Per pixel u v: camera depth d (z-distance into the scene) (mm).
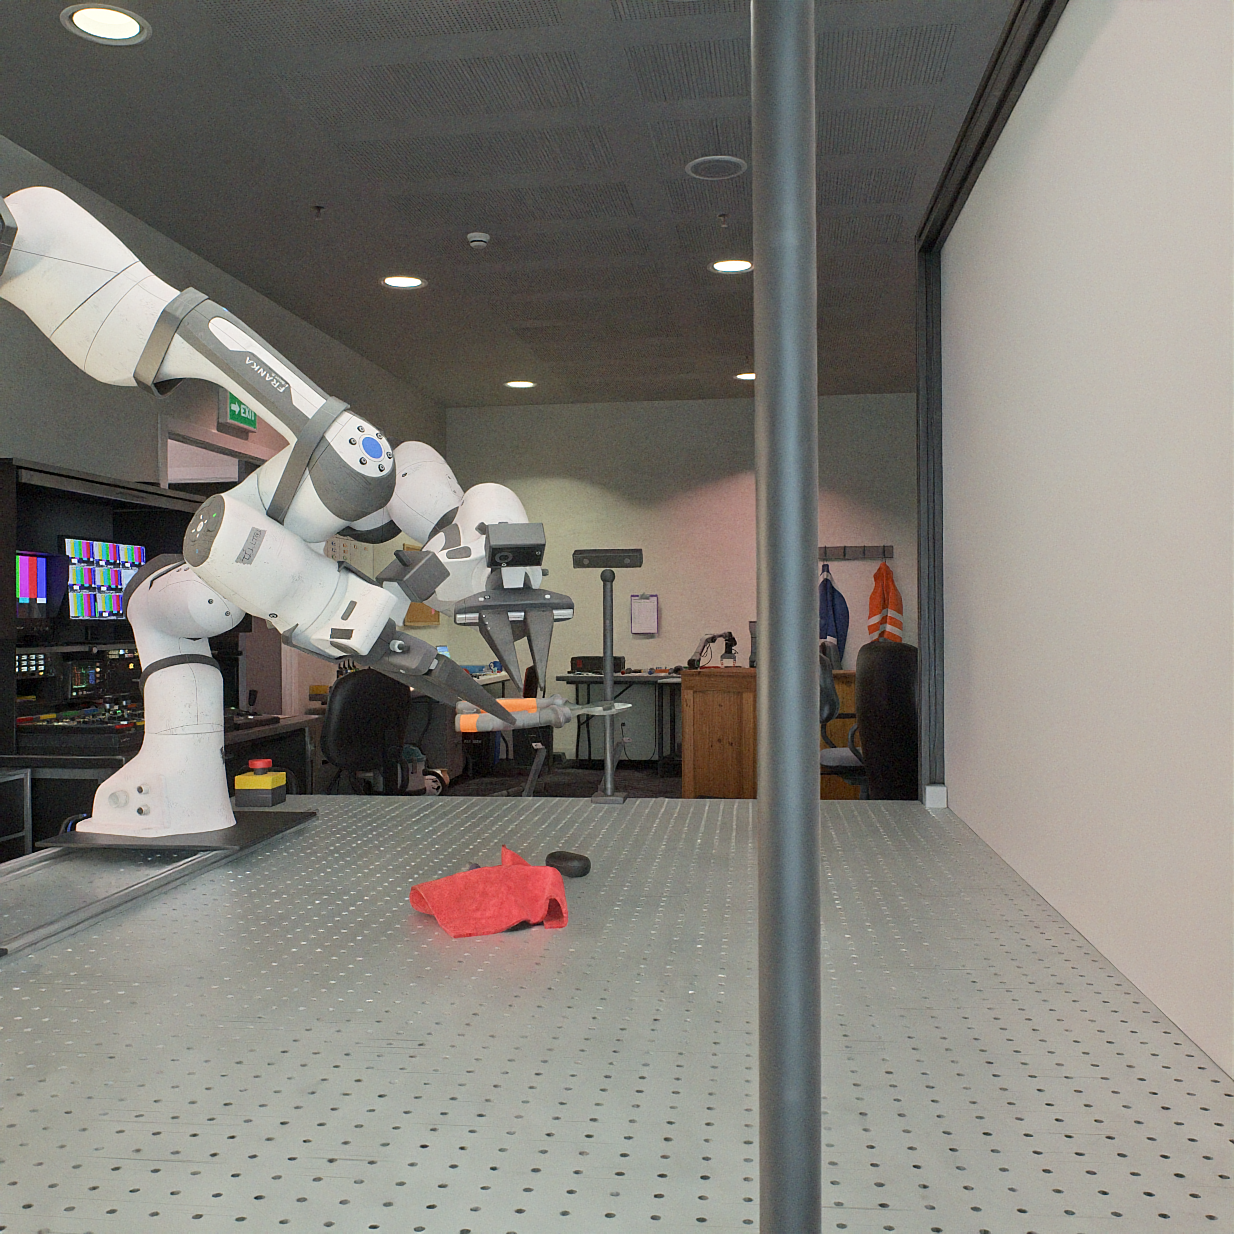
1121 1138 754
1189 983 931
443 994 1061
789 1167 344
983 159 1695
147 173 4926
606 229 5698
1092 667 1196
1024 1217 656
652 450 10191
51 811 3846
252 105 4287
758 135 348
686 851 1711
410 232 5719
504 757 10364
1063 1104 809
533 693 9247
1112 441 1124
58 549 4552
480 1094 835
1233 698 844
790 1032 344
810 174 346
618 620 10235
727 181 5080
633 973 1121
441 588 1496
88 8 3572
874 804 2130
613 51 3903
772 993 346
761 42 347
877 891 1450
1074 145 1243
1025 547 1486
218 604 1692
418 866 1618
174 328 1086
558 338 7904
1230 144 838
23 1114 802
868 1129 775
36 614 4308
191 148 4671
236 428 6460
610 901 1410
